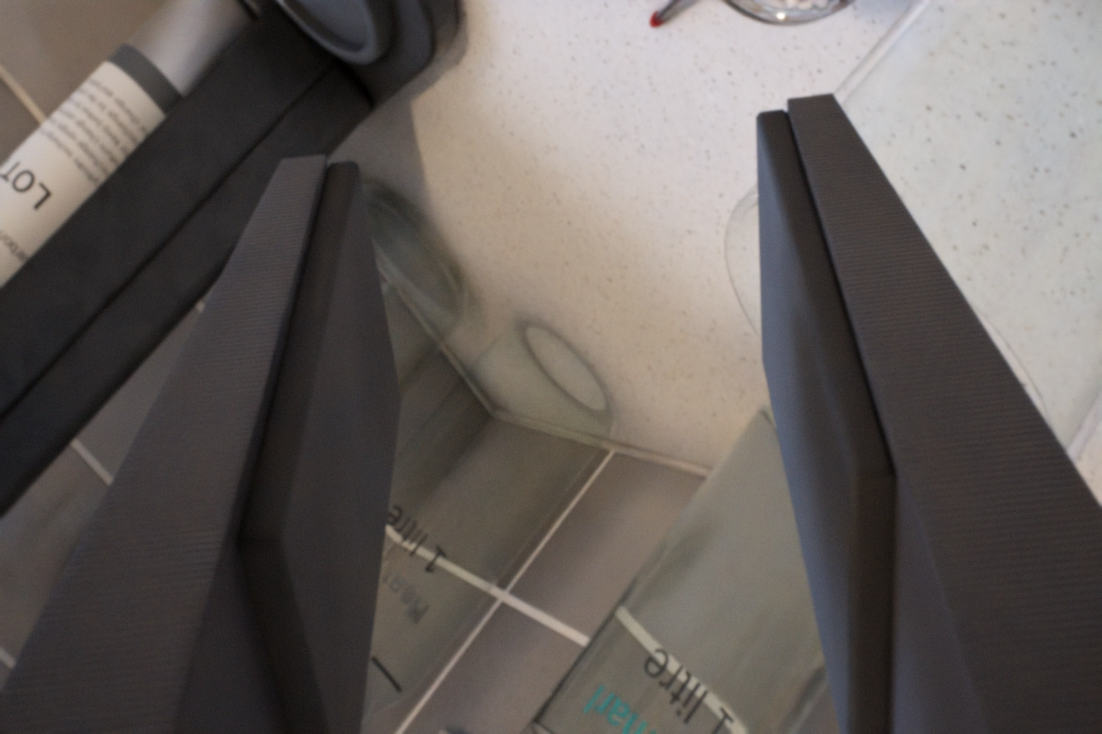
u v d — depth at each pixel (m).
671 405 0.712
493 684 0.735
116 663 0.054
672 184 0.544
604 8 0.490
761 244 0.088
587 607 0.725
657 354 0.678
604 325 0.703
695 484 0.736
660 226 0.578
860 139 0.080
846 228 0.073
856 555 0.061
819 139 0.081
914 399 0.061
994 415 0.059
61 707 0.053
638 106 0.521
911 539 0.057
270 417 0.067
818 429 0.068
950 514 0.055
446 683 0.767
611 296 0.670
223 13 0.666
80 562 0.059
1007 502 0.055
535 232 0.684
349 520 0.075
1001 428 0.059
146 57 0.655
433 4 0.552
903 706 0.062
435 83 0.647
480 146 0.660
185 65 0.657
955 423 0.059
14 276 0.591
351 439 0.078
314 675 0.065
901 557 0.060
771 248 0.083
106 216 0.605
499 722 0.708
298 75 0.639
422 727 0.753
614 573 0.730
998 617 0.051
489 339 0.864
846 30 0.401
